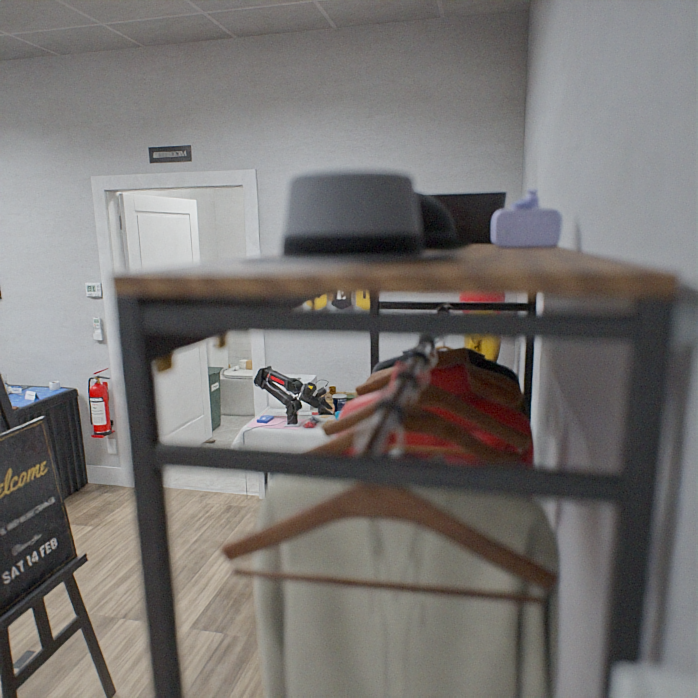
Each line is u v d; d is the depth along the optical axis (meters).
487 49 3.173
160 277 0.589
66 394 4.070
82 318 4.093
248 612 2.830
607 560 0.818
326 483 0.909
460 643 0.913
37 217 4.010
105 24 3.210
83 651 2.582
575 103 1.269
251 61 3.470
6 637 1.868
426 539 0.879
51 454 2.106
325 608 0.950
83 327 4.106
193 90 3.584
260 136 3.549
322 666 0.970
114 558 3.326
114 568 3.226
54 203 3.958
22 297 4.170
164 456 0.635
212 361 5.797
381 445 0.658
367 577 0.926
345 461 0.589
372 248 0.712
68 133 3.830
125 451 4.218
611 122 0.882
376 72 3.325
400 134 3.364
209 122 3.603
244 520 3.744
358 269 0.585
